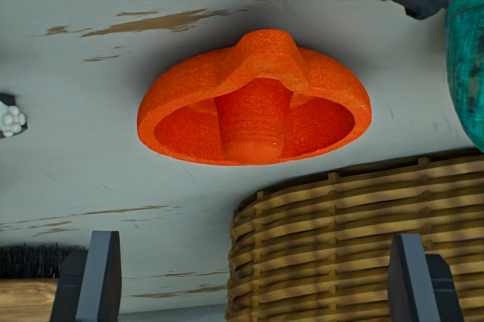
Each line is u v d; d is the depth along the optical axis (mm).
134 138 424
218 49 341
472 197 448
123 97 382
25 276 569
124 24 326
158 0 312
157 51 346
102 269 267
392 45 352
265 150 354
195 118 382
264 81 354
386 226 456
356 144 447
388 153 461
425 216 452
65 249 590
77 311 254
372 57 361
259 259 486
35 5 310
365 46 352
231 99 355
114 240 277
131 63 354
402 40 349
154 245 593
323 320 454
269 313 473
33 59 346
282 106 358
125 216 533
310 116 384
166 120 369
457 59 319
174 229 563
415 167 463
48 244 578
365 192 465
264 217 490
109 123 406
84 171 461
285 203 485
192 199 511
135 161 452
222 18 326
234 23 329
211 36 337
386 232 457
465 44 315
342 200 468
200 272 667
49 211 517
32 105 384
